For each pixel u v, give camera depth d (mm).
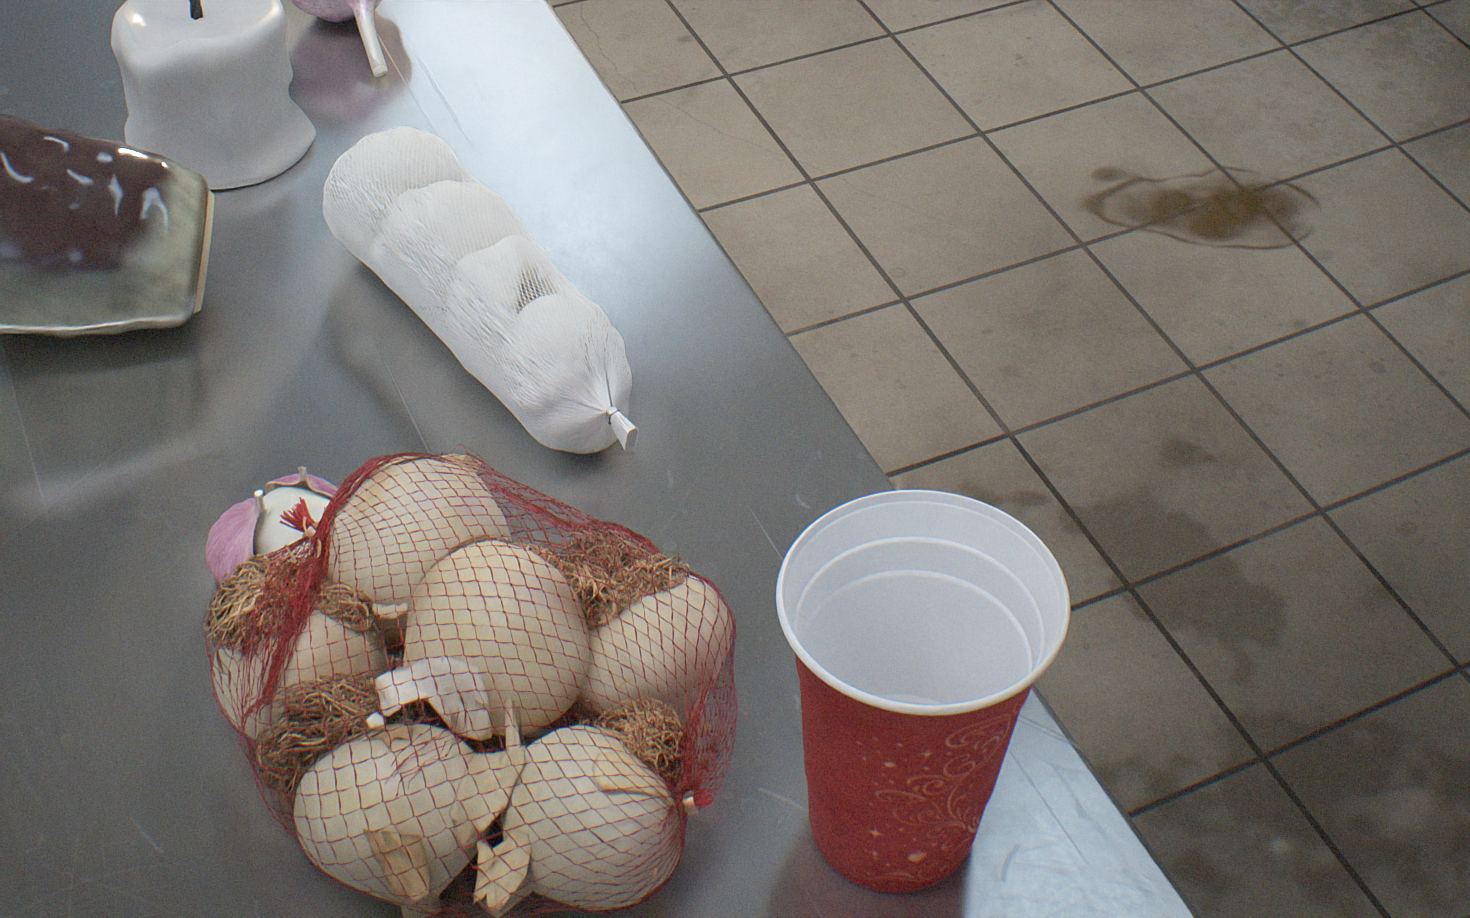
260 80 898
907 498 618
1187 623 1739
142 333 842
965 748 577
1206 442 1913
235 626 650
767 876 633
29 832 646
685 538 751
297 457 786
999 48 2433
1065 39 2446
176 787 662
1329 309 2056
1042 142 2288
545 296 781
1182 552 1805
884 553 624
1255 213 2180
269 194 914
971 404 1965
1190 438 1918
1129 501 1857
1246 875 1529
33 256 790
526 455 786
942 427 1941
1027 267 2122
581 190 914
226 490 772
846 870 626
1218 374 1986
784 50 2437
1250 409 1946
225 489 772
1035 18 2481
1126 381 1983
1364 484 1860
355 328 844
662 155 2282
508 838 607
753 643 710
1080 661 1711
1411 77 2371
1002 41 2444
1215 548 1807
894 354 2023
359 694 628
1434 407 1937
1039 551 600
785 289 2103
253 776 666
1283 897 1510
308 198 911
